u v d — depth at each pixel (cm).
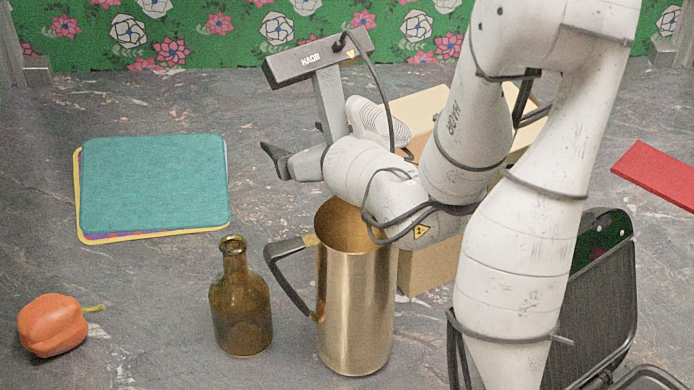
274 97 162.4
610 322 124.5
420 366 131.2
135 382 124.2
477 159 82.3
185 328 130.5
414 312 137.0
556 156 72.0
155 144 151.0
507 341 76.0
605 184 158.8
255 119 158.4
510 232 72.8
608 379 126.8
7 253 134.9
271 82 101.3
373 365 127.0
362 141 105.1
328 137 108.0
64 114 153.7
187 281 135.6
